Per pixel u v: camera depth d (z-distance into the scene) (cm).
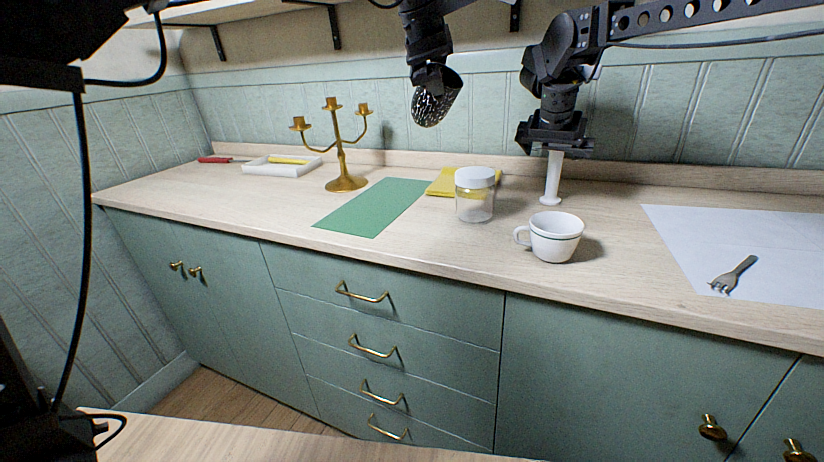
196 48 118.9
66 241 102.3
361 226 69.5
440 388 74.5
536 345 56.7
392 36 87.7
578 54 48.3
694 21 34.3
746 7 30.3
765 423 45.9
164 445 47.0
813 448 44.6
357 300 72.3
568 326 52.1
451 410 76.7
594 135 78.4
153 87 116.9
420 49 48.8
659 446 55.7
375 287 67.6
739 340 42.1
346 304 74.7
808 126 62.7
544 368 58.4
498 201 75.3
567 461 67.7
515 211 70.2
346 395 95.8
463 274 54.2
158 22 28.7
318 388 101.6
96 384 114.4
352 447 44.8
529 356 58.6
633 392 52.8
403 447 44.2
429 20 47.5
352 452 44.2
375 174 99.0
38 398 28.8
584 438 62.4
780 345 38.9
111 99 107.2
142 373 127.4
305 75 103.7
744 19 59.9
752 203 65.1
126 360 122.0
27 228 94.3
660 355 47.8
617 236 58.5
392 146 103.2
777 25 58.5
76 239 104.3
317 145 115.8
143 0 25.7
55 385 104.6
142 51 113.3
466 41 80.8
